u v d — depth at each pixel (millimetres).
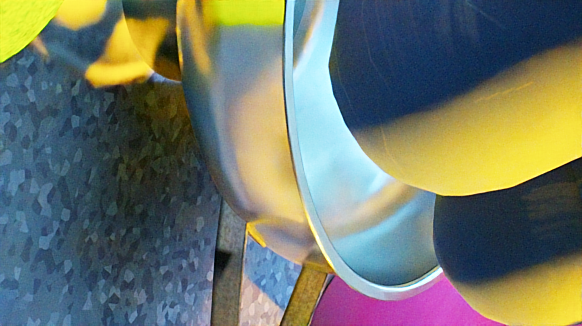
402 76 58
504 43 55
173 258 311
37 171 261
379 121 60
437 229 76
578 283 71
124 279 294
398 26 58
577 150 59
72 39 264
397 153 61
